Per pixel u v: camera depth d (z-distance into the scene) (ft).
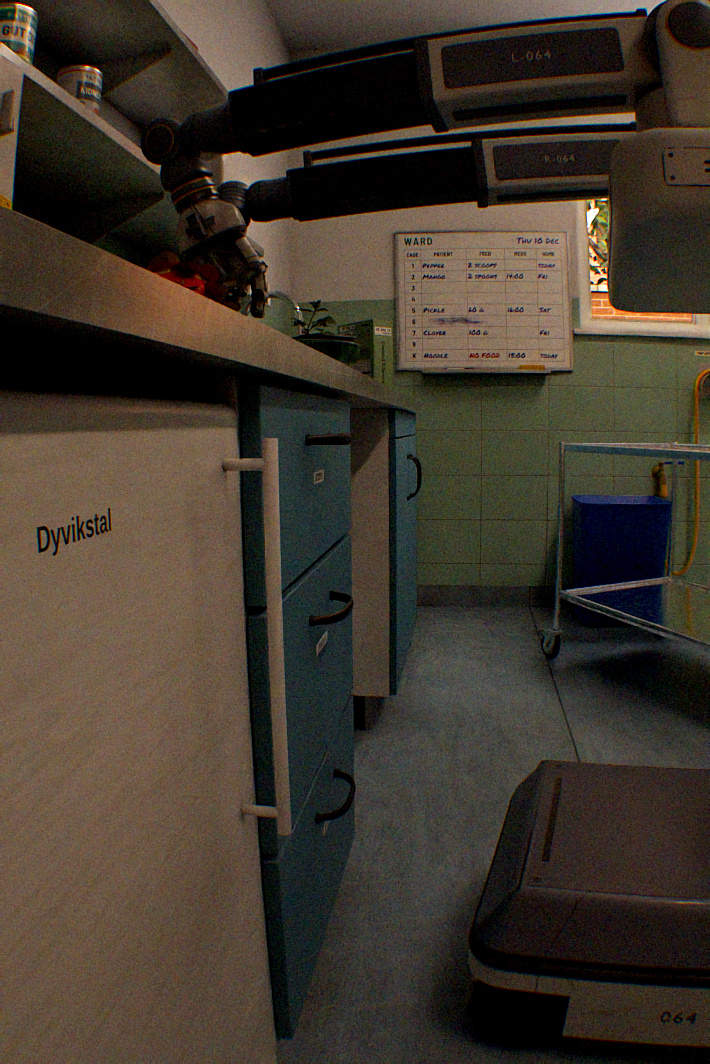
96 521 1.168
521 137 3.113
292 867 2.364
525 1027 2.532
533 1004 2.507
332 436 2.621
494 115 2.352
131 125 5.081
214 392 1.993
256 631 2.084
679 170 1.795
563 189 3.169
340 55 2.453
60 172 3.539
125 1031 1.135
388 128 2.541
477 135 3.252
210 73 4.405
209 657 1.721
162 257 2.228
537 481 10.301
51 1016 0.904
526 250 9.847
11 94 1.588
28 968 0.870
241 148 2.640
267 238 9.172
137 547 1.331
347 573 3.525
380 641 6.176
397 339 10.298
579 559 9.464
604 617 9.262
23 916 0.880
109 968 1.111
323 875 2.928
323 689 2.934
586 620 9.338
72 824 1.048
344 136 2.601
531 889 2.603
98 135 3.098
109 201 4.151
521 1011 2.529
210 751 1.711
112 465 1.226
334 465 3.152
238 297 4.190
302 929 2.503
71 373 1.661
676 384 9.790
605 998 2.359
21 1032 0.820
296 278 10.470
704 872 2.558
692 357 9.698
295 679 2.439
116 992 1.124
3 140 1.729
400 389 10.446
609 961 2.356
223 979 1.713
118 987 1.134
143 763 1.329
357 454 6.004
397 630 6.228
